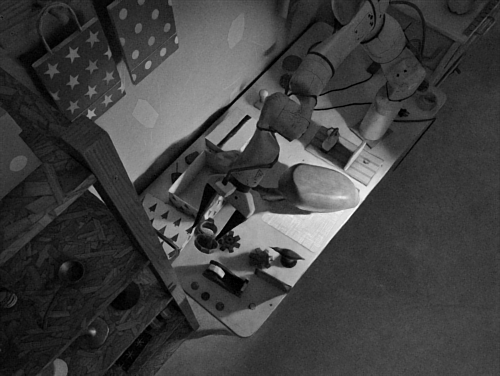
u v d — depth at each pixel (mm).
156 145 1345
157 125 1273
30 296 789
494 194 2288
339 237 2186
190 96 1321
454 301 2078
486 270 2137
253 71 1578
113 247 826
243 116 1500
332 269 2124
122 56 967
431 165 2346
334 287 2091
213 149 1495
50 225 840
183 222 1372
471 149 2385
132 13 828
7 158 438
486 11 1562
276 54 1650
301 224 1408
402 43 1079
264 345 1985
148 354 1483
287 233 1395
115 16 800
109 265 813
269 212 1421
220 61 1334
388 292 2087
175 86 1217
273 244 1382
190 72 1234
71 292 793
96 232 836
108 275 806
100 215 850
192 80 1271
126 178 545
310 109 850
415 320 2041
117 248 825
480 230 2213
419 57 1194
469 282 2113
